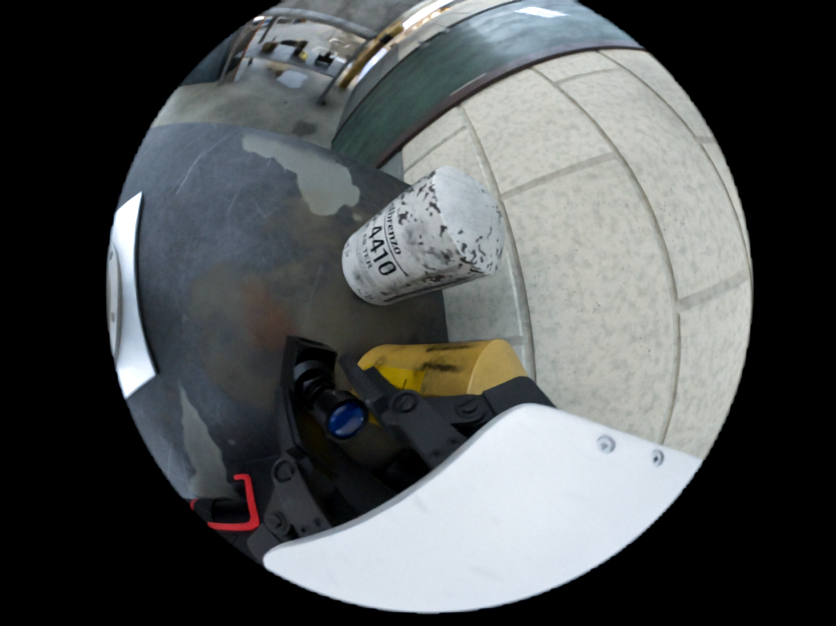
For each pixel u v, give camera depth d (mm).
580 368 176
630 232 141
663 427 71
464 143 311
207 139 72
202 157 75
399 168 447
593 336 170
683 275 88
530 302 228
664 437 62
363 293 200
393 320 237
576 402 170
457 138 323
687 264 82
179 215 66
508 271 252
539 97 199
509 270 251
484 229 124
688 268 81
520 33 168
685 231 80
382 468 168
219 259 105
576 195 187
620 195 145
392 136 497
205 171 83
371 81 913
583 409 162
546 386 201
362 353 197
